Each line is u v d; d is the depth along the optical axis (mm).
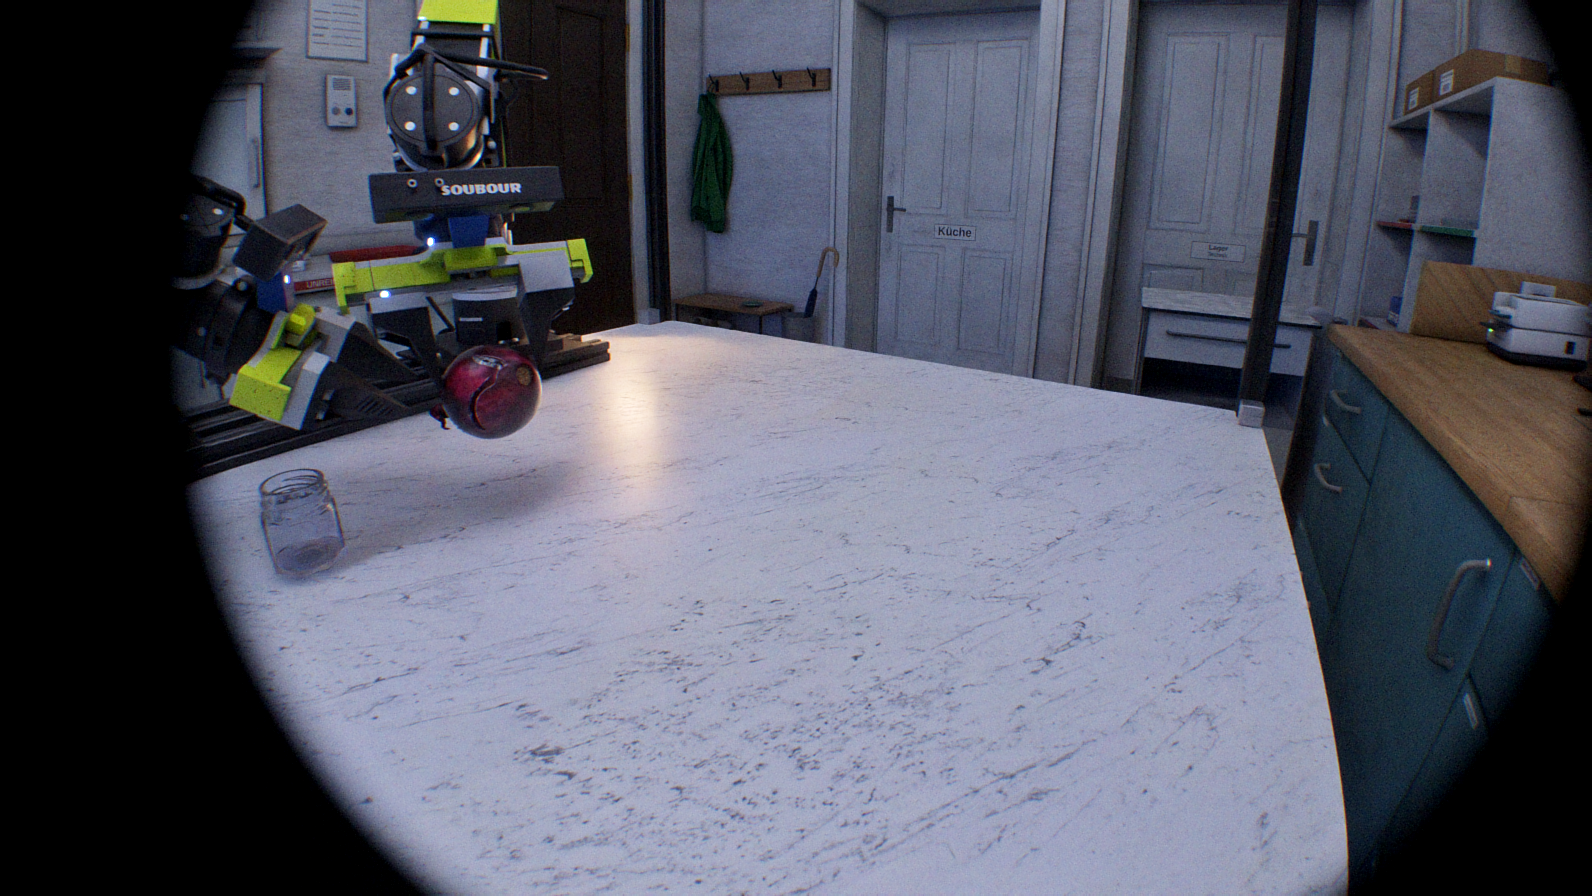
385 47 2070
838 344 3544
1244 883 218
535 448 610
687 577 421
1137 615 398
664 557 443
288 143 1830
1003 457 642
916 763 284
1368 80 2252
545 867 216
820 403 781
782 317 3418
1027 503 547
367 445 585
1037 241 2953
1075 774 279
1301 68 683
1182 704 321
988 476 597
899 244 3672
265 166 1752
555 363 847
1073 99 2775
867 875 229
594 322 3179
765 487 556
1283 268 730
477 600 377
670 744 286
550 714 296
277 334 363
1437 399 828
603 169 3104
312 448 565
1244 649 364
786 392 818
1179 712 316
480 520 471
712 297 3717
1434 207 1651
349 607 351
